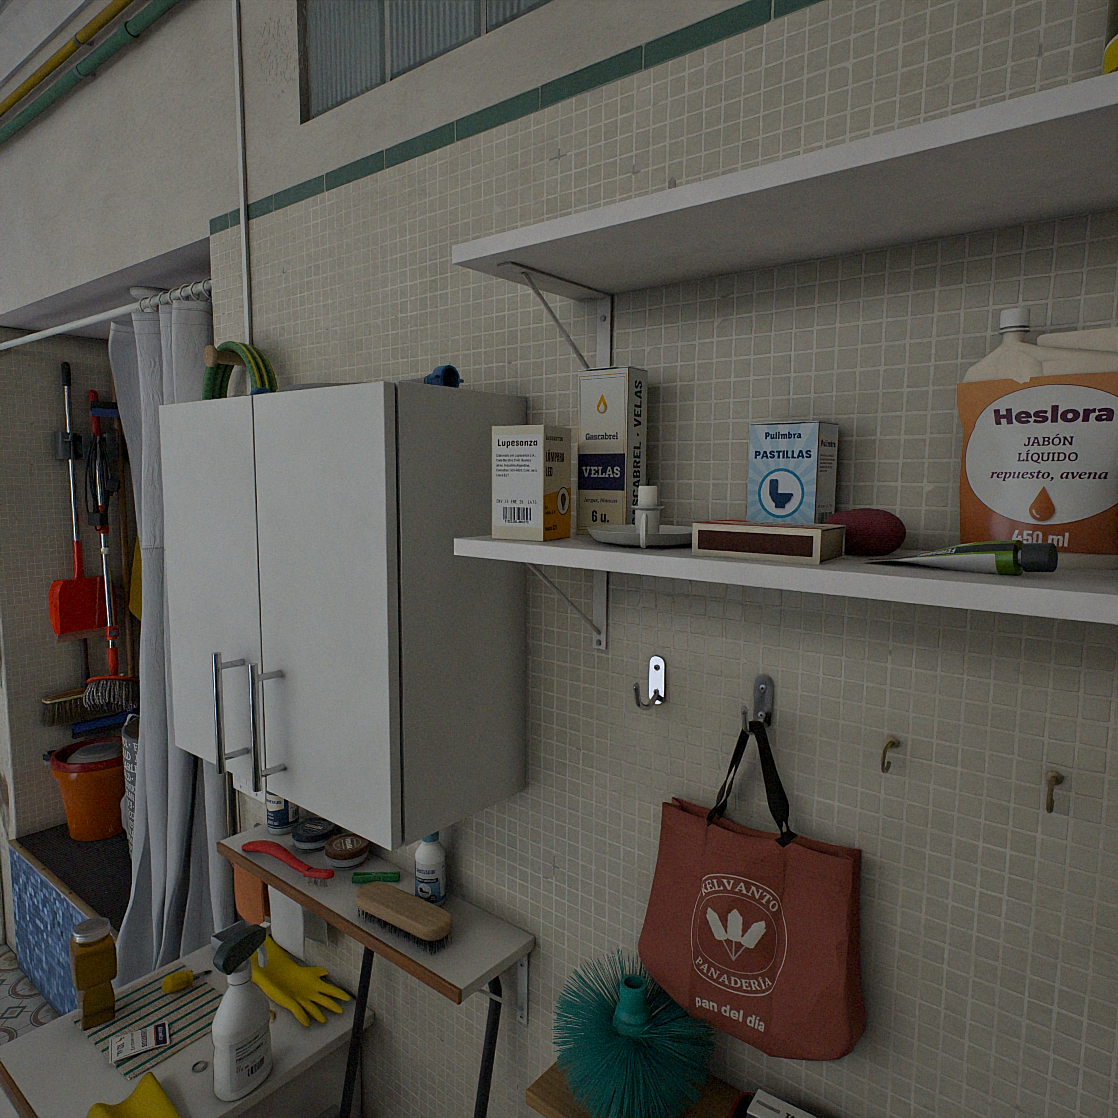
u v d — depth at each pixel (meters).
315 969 1.425
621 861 0.967
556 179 0.944
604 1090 0.826
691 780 0.892
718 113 0.805
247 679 1.055
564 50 0.921
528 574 1.026
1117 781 0.635
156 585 1.641
